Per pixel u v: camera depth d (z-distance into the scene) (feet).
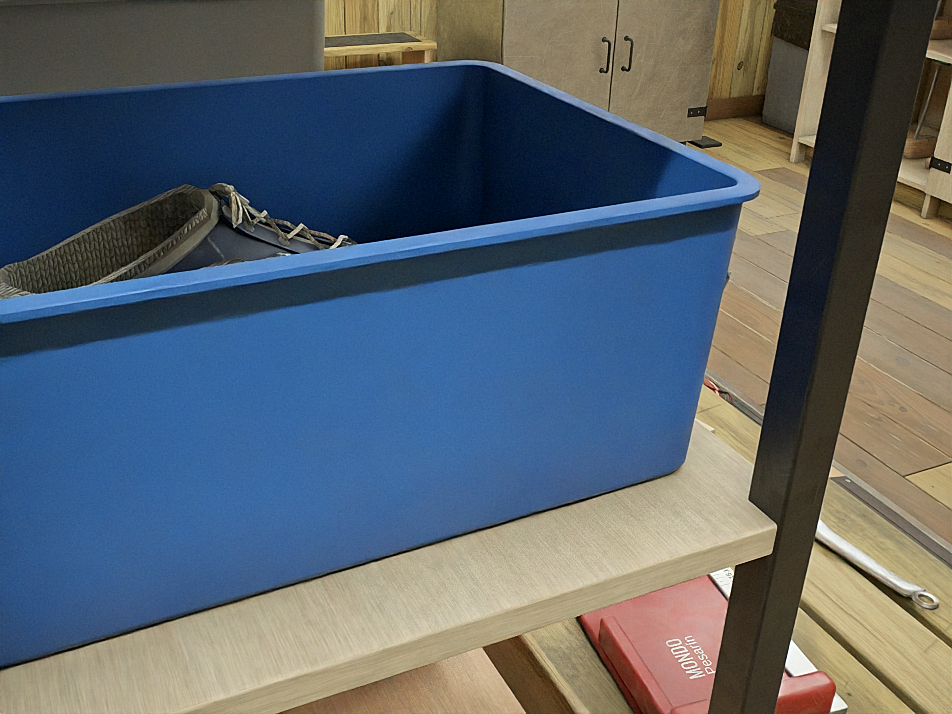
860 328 1.453
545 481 1.548
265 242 1.739
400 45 10.734
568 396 1.485
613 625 2.896
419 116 2.099
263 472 1.301
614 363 1.497
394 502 1.428
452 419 1.405
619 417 1.556
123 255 1.786
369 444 1.359
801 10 12.884
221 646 1.320
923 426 7.101
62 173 1.829
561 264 1.364
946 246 10.129
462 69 2.101
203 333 1.172
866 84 1.272
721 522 1.583
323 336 1.247
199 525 1.295
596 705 2.808
